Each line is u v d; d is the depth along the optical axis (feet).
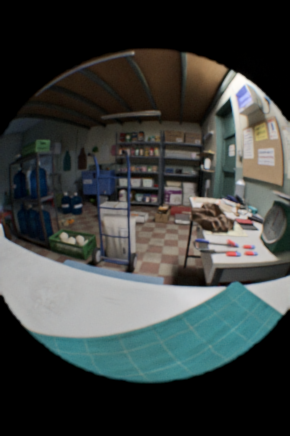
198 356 0.317
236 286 0.680
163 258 5.768
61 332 0.384
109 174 11.898
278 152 1.891
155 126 11.647
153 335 0.448
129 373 0.237
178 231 8.209
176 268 5.159
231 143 5.797
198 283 4.352
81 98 5.403
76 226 8.384
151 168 12.008
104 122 11.388
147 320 0.537
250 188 3.530
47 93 3.431
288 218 1.256
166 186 13.178
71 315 0.501
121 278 0.883
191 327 0.476
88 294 0.655
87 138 12.842
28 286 0.579
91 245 5.769
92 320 0.503
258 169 2.930
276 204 1.577
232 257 1.478
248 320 0.430
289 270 1.375
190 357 0.320
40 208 5.019
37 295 0.545
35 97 2.969
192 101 6.574
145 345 0.398
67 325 0.437
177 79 4.242
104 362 0.278
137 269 5.081
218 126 6.583
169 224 9.156
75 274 0.788
